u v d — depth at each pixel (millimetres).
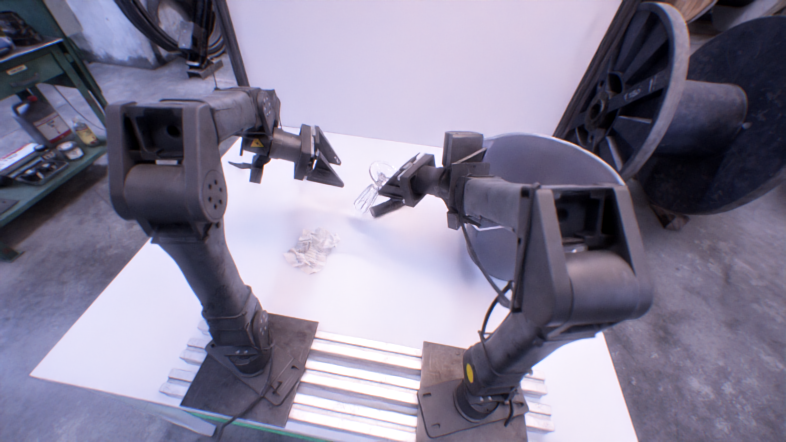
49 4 1669
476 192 420
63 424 1201
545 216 252
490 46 886
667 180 2144
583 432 561
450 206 576
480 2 815
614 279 245
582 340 678
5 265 1655
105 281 1621
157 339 634
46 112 1940
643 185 2358
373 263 788
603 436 558
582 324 259
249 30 962
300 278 747
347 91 1056
